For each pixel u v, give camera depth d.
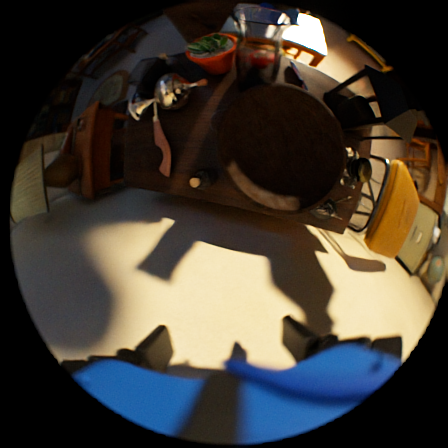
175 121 0.229
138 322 0.107
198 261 0.246
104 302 0.103
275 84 0.125
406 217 0.140
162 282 0.181
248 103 0.163
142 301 0.138
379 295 0.166
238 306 0.174
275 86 0.128
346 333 0.108
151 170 0.289
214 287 0.199
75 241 0.157
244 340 0.123
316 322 0.145
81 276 0.109
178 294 0.170
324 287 0.221
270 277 0.240
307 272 0.265
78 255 0.136
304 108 0.155
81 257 0.138
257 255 0.299
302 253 0.336
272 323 0.150
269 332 0.136
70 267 0.103
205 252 0.274
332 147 0.174
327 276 0.255
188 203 0.505
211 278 0.215
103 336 0.060
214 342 0.116
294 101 0.150
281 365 0.086
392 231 0.175
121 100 0.528
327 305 0.176
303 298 0.196
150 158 0.275
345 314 0.147
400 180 0.117
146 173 0.294
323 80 0.125
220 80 0.175
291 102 0.155
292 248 0.352
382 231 0.190
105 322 0.079
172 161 0.275
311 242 0.408
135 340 0.083
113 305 0.108
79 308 0.064
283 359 0.095
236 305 0.175
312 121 0.170
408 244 0.272
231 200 0.304
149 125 0.233
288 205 0.232
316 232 0.502
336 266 0.296
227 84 0.180
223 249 0.296
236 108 0.163
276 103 0.165
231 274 0.233
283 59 0.118
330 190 0.196
